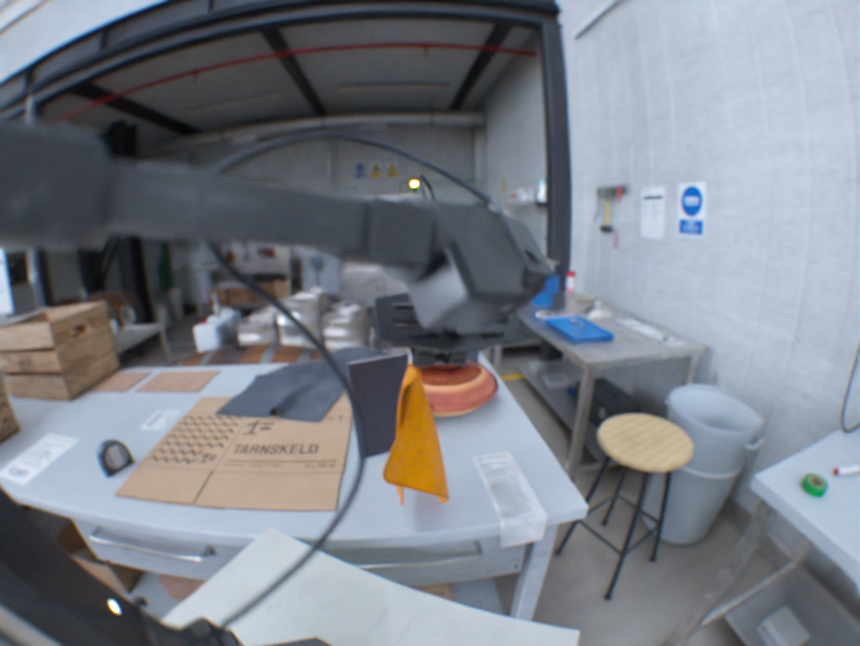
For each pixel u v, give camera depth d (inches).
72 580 3.21
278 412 30.75
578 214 105.91
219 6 77.18
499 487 22.35
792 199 35.72
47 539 3.26
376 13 85.68
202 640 3.55
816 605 20.78
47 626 2.20
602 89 80.08
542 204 132.41
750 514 43.66
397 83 166.44
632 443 39.61
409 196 6.98
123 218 3.08
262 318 129.91
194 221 3.68
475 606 35.67
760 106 36.69
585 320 71.93
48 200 2.07
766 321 43.84
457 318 7.28
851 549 11.04
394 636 11.62
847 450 19.90
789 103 31.15
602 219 92.71
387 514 20.22
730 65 39.42
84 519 16.26
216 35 80.35
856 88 19.42
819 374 33.58
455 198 238.39
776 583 26.88
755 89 36.40
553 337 63.99
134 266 170.37
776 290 41.38
